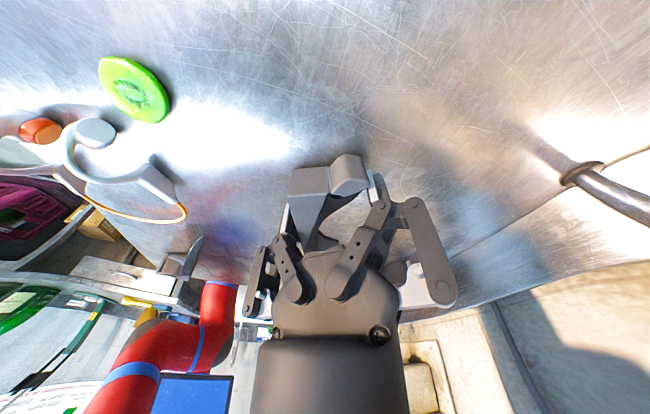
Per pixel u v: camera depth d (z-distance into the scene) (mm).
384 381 57
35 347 960
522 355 183
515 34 78
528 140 127
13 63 86
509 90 100
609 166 140
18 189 998
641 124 112
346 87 107
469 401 222
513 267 209
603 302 138
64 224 1429
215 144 137
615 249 130
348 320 82
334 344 62
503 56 86
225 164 153
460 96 107
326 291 88
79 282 739
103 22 73
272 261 154
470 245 273
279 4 74
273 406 52
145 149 137
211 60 92
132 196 183
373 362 59
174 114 116
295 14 78
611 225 134
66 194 1106
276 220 219
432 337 321
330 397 50
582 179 144
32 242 1263
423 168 156
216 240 261
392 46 89
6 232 961
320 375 54
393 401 54
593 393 134
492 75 95
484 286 241
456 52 88
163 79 97
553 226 175
